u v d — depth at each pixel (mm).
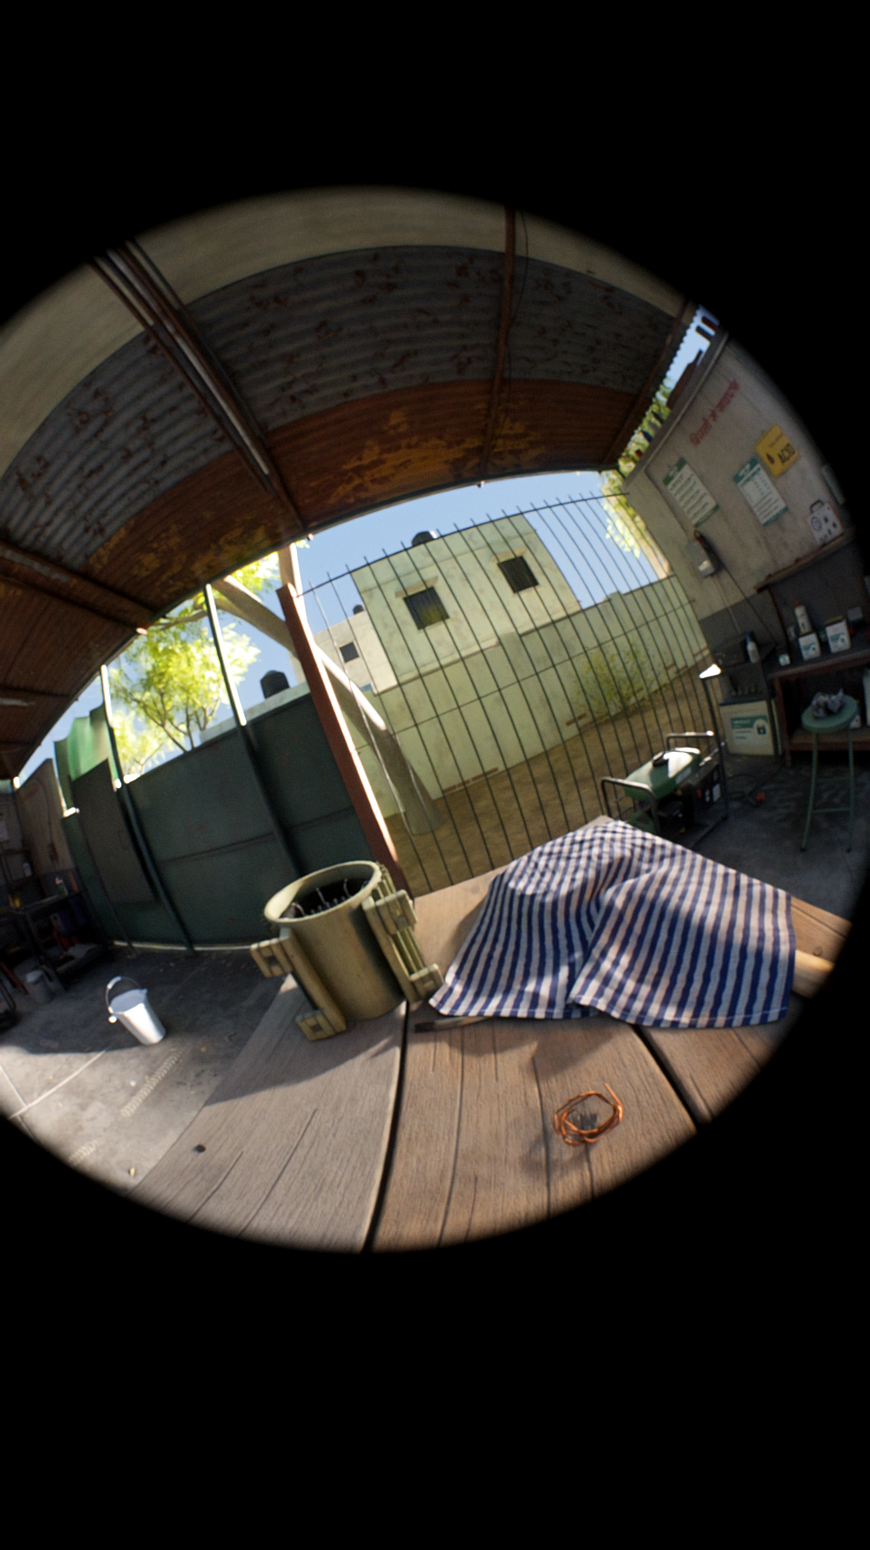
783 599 471
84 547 1105
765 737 731
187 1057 659
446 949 311
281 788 1750
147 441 768
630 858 262
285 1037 215
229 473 1161
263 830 1757
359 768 1654
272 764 1768
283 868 1722
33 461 464
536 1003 161
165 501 1142
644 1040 68
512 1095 84
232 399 683
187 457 960
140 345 319
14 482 465
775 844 354
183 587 1911
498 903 334
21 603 1068
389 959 234
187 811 1865
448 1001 214
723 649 956
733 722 1014
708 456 524
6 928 1438
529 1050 120
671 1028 57
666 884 185
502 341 569
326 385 834
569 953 204
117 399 494
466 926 343
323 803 1701
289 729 1761
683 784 992
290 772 1745
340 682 2953
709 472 597
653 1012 82
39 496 640
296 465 1267
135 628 1999
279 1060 178
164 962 1643
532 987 184
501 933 288
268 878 1736
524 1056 116
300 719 1752
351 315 481
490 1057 130
